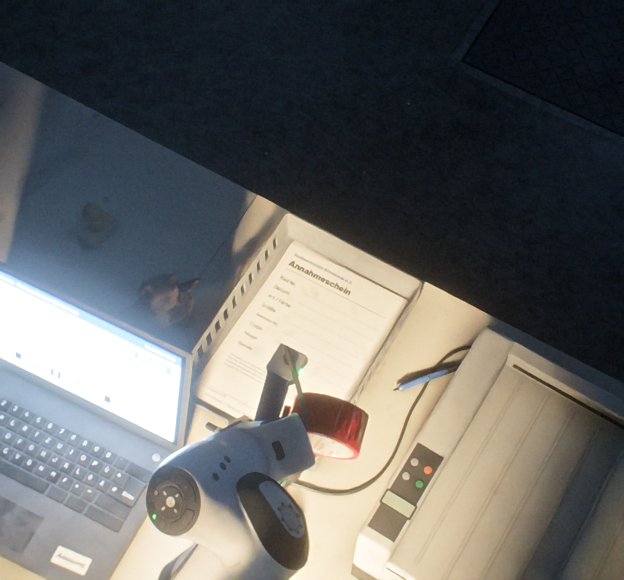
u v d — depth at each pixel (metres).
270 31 3.079
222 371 1.813
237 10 3.105
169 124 2.934
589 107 3.009
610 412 1.607
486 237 2.824
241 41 3.060
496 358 1.632
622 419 1.604
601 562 1.543
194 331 1.850
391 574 1.561
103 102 2.955
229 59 3.032
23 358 1.747
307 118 2.960
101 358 1.662
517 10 3.146
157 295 1.735
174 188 1.968
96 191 1.959
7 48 3.017
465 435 1.615
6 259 1.894
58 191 1.956
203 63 3.023
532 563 1.540
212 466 1.248
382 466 1.762
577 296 2.761
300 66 3.032
